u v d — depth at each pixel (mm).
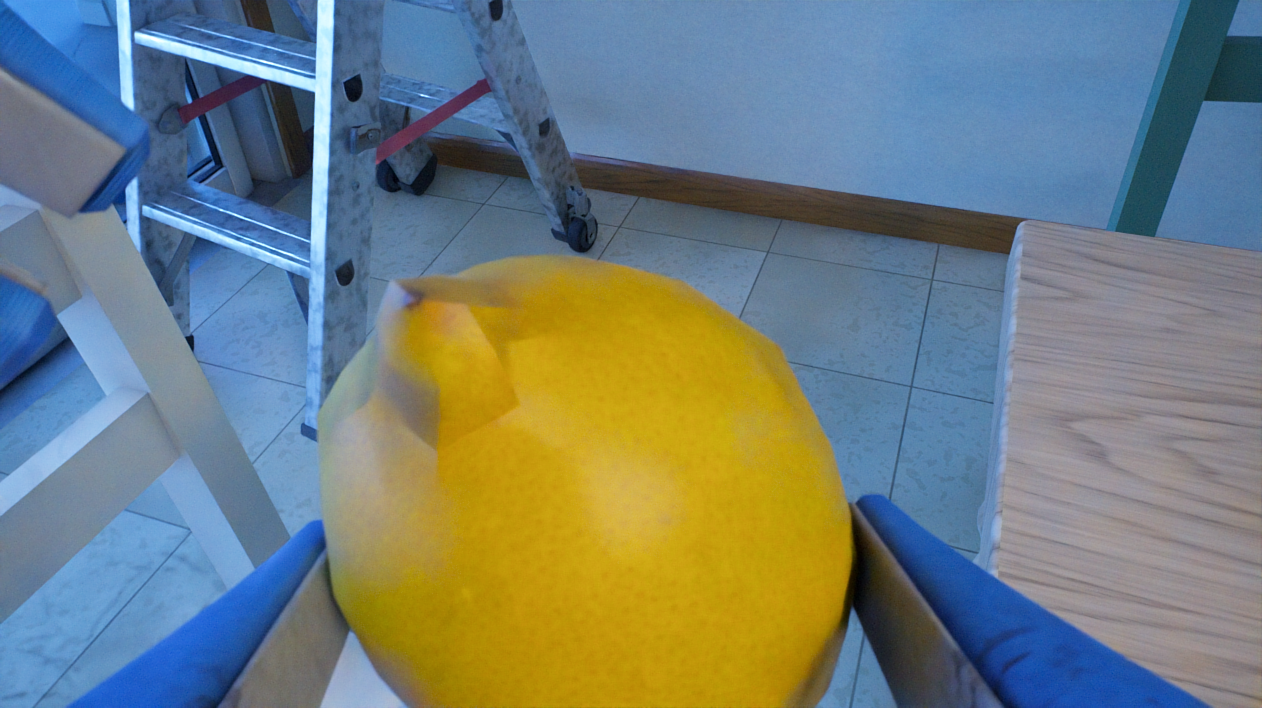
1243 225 1616
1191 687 305
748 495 71
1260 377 414
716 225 1897
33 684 1163
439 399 64
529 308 71
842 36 1651
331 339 1350
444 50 1953
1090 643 68
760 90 1765
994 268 1750
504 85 1517
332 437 75
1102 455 382
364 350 81
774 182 1872
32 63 69
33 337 62
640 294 76
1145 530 353
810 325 1641
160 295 501
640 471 67
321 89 1215
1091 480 372
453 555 67
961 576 78
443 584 68
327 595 87
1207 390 409
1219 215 1619
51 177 74
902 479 1363
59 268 451
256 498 585
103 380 507
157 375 503
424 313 63
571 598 66
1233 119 1520
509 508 66
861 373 1541
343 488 74
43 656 1192
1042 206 1715
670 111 1857
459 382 64
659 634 68
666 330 73
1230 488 367
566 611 66
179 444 525
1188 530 352
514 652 67
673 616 68
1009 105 1625
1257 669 309
